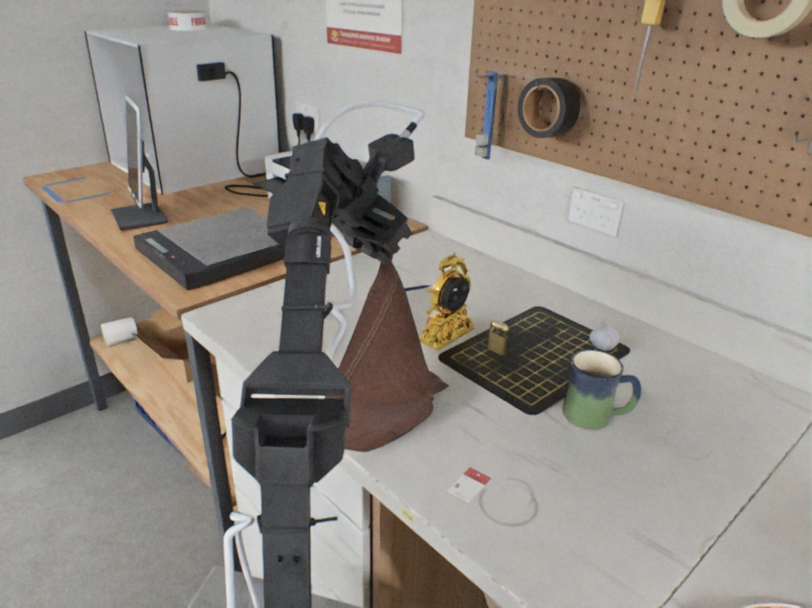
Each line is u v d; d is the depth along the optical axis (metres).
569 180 1.307
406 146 0.786
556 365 1.113
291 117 1.989
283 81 1.959
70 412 2.359
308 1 1.747
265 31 1.946
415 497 0.841
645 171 1.154
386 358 0.951
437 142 1.553
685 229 1.155
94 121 2.041
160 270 1.404
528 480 0.873
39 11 1.821
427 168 1.608
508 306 1.300
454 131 1.500
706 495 0.855
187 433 1.834
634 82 1.116
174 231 1.490
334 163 0.706
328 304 0.627
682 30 1.027
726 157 1.040
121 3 1.961
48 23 1.849
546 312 1.276
